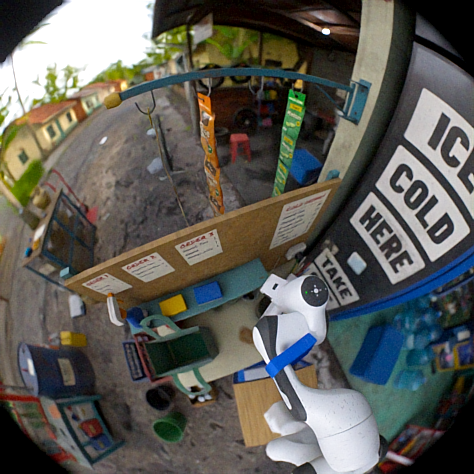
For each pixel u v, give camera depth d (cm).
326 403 14.8
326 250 101.5
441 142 16.9
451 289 22.7
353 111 39.9
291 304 34.8
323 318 30.4
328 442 8.5
